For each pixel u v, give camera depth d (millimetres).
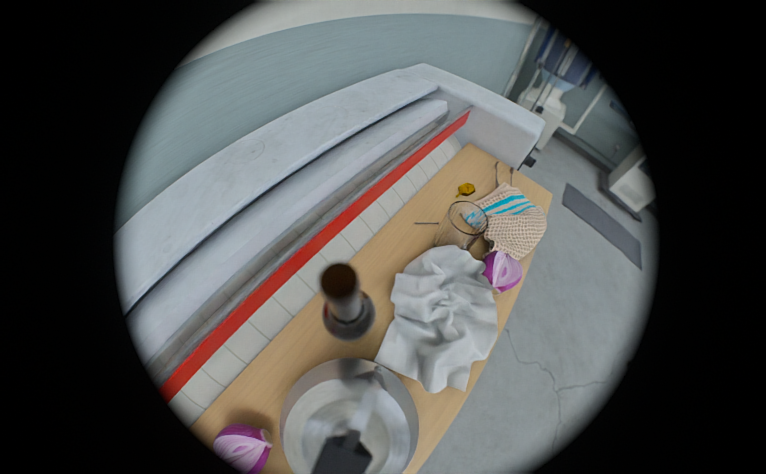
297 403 190
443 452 899
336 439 135
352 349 306
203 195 276
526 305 1351
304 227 338
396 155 452
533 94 2016
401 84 501
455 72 990
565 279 1481
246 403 249
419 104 510
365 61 528
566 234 1713
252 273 293
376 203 418
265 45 312
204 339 201
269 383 268
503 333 1246
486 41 1022
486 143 565
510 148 530
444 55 806
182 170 332
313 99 487
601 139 2181
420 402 277
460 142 615
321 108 408
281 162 320
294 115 389
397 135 424
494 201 457
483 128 541
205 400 236
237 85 324
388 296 352
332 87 507
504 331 1253
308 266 342
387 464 163
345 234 379
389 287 360
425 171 492
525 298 1376
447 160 541
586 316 1338
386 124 444
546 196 520
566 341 1238
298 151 336
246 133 404
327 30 382
